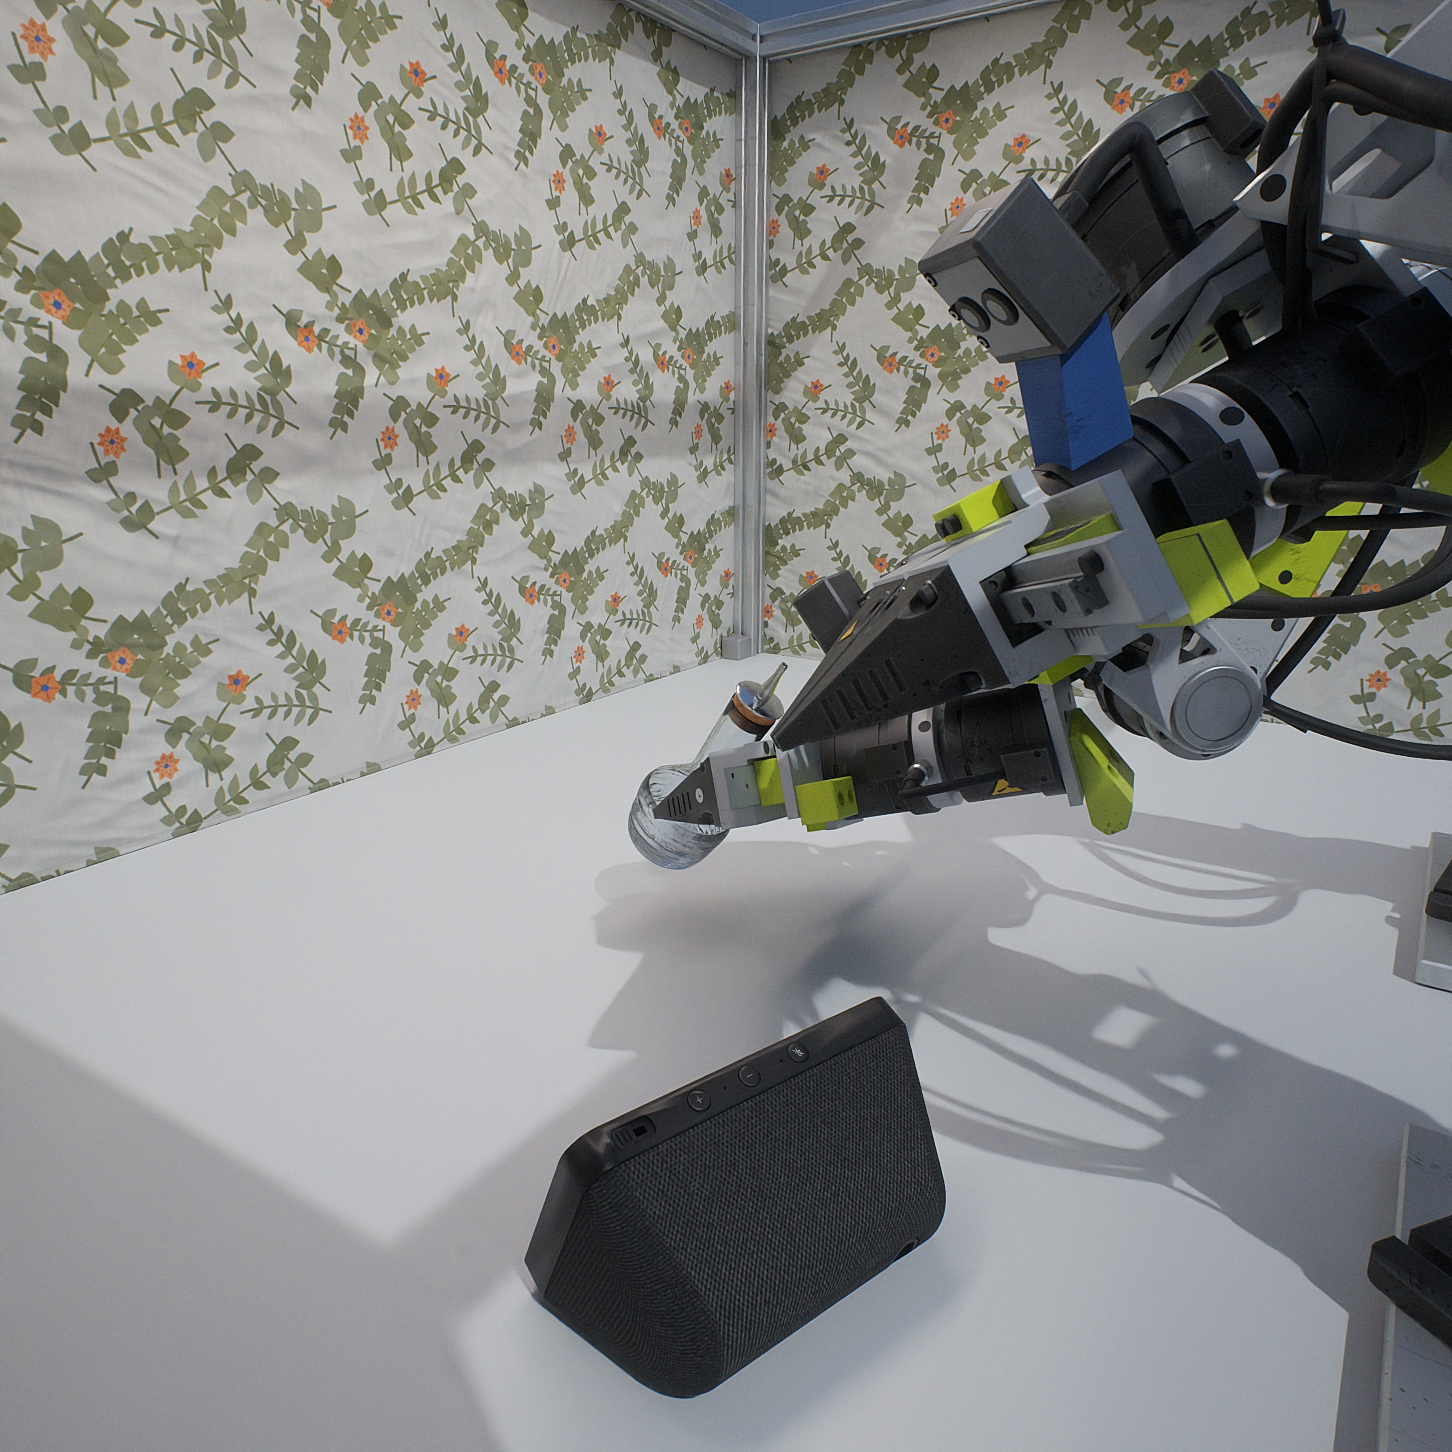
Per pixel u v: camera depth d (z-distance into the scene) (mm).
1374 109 268
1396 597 423
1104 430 317
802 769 541
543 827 808
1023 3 1043
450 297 919
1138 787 895
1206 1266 397
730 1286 333
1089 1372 354
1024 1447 329
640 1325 331
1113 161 312
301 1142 462
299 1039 537
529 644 1067
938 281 320
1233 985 588
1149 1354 361
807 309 1249
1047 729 510
